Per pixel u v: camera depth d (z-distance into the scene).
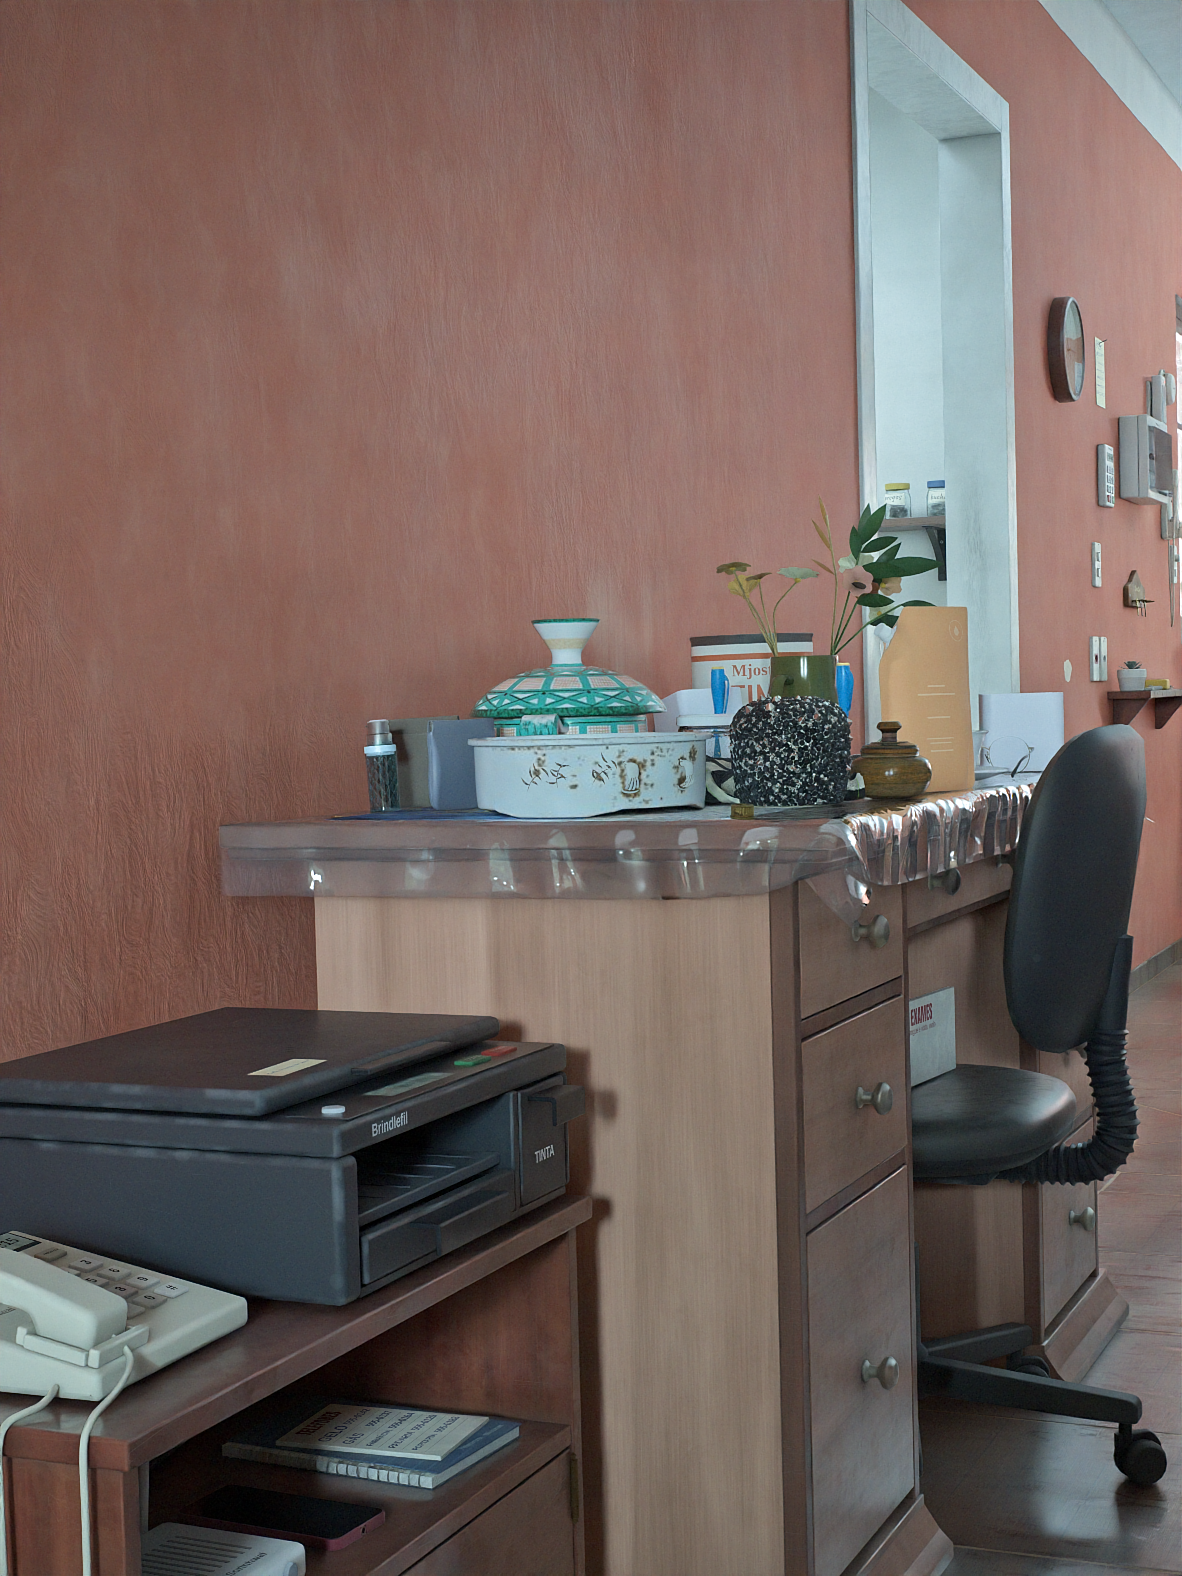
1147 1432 2.594
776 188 3.803
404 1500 1.834
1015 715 2.970
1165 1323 3.230
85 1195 1.735
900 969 2.343
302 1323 1.635
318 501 2.432
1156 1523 2.469
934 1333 2.973
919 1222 2.973
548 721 2.399
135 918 2.123
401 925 2.184
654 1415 2.106
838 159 4.117
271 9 2.353
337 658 2.467
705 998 2.066
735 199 3.621
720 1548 2.087
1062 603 5.815
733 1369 2.073
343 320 2.484
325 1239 1.654
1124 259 6.617
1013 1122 2.496
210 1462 1.938
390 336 2.581
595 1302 2.124
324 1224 1.654
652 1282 2.100
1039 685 5.568
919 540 6.254
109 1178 1.725
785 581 3.831
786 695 2.952
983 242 5.238
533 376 2.927
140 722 2.132
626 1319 2.112
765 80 3.757
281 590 2.363
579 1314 2.131
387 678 2.568
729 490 3.586
